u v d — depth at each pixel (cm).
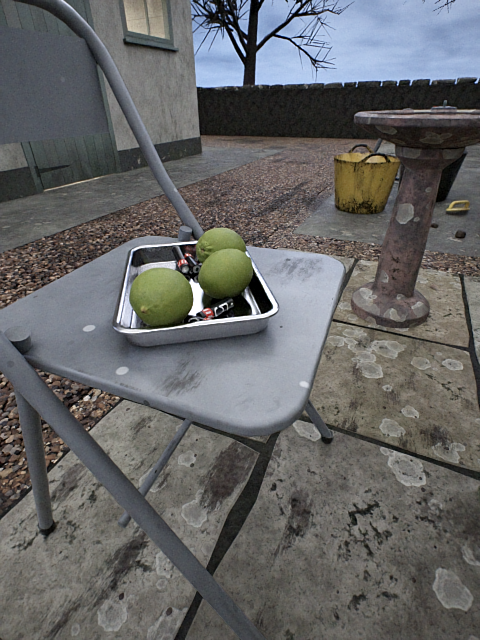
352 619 51.9
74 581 56.5
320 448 77.3
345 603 53.6
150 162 56.8
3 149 270.4
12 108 43.4
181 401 28.2
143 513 37.0
